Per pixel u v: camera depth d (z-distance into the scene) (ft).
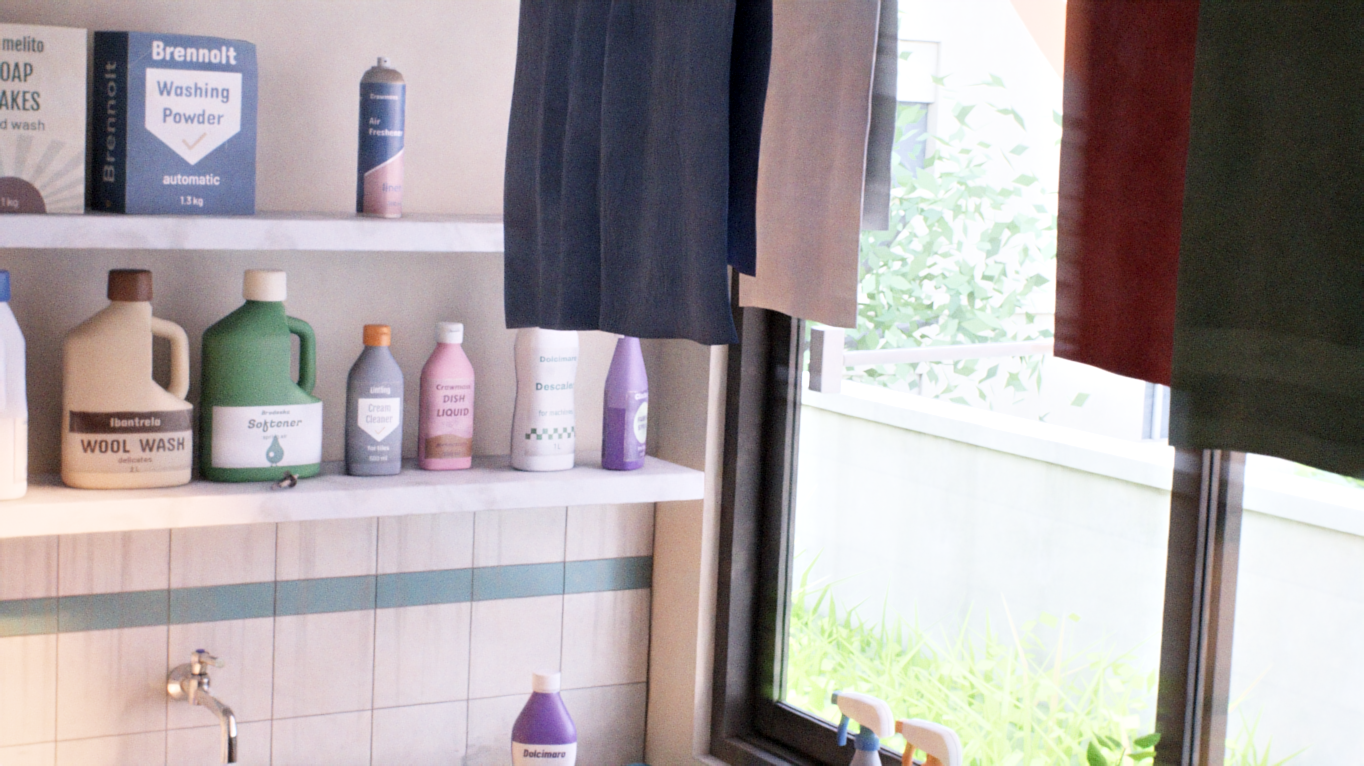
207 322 10.402
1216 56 5.045
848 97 7.087
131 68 9.479
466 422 10.649
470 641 11.259
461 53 10.888
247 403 9.982
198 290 10.363
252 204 9.930
